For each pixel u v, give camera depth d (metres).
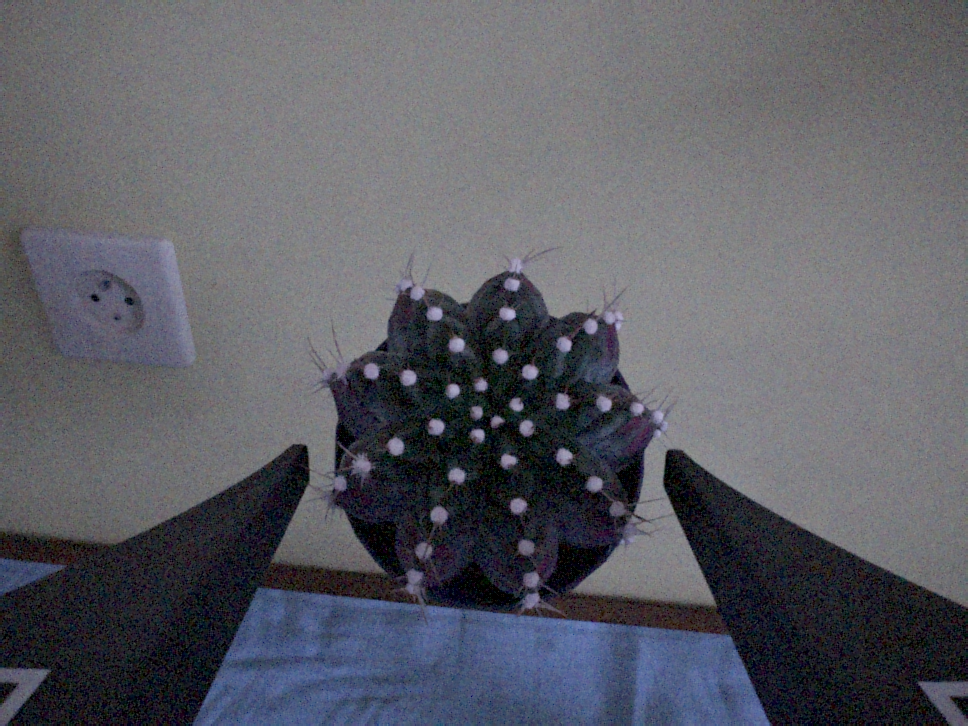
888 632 0.089
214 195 0.339
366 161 0.324
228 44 0.300
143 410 0.421
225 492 0.130
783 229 0.328
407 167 0.325
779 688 0.094
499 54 0.294
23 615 0.090
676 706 0.412
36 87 0.316
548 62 0.295
